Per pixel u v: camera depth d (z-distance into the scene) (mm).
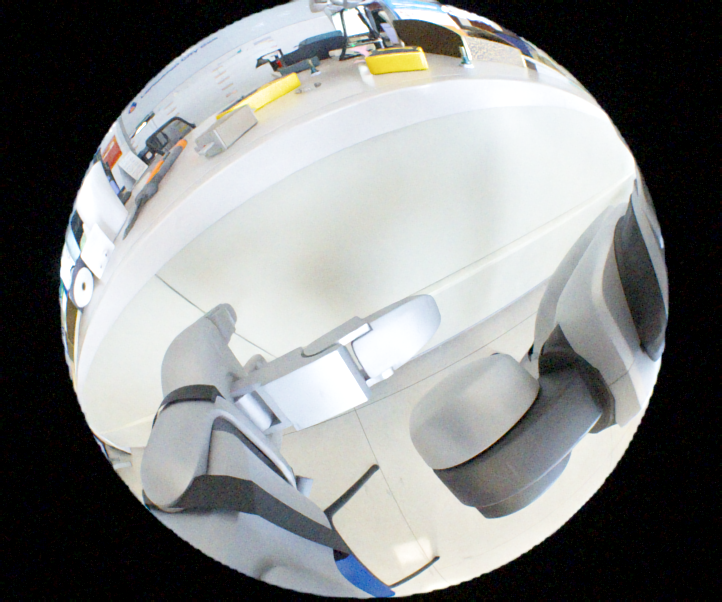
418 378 821
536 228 455
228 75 2038
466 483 110
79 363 190
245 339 399
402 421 767
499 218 387
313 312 406
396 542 533
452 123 227
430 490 624
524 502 88
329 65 354
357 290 403
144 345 304
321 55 487
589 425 82
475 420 122
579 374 94
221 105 2432
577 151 297
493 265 473
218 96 2274
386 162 249
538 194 369
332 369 98
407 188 285
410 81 171
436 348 851
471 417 124
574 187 387
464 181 302
